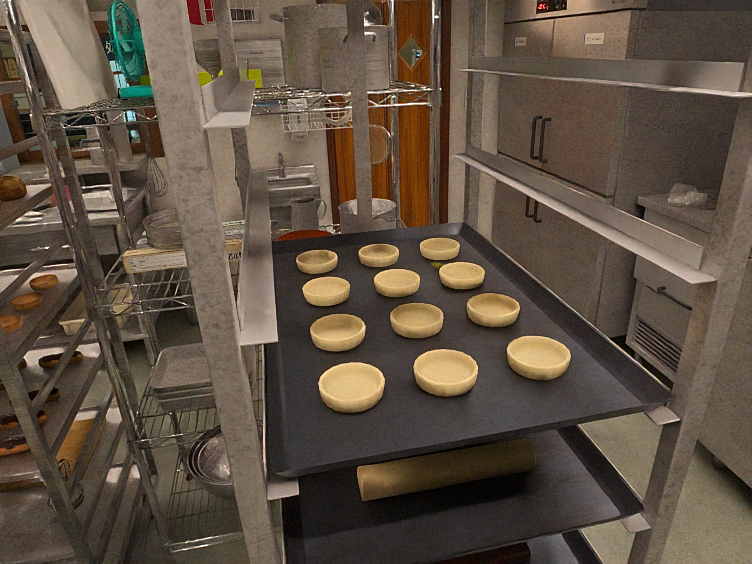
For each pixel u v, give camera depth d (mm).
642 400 537
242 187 920
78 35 1223
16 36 989
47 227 2363
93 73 1264
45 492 1387
